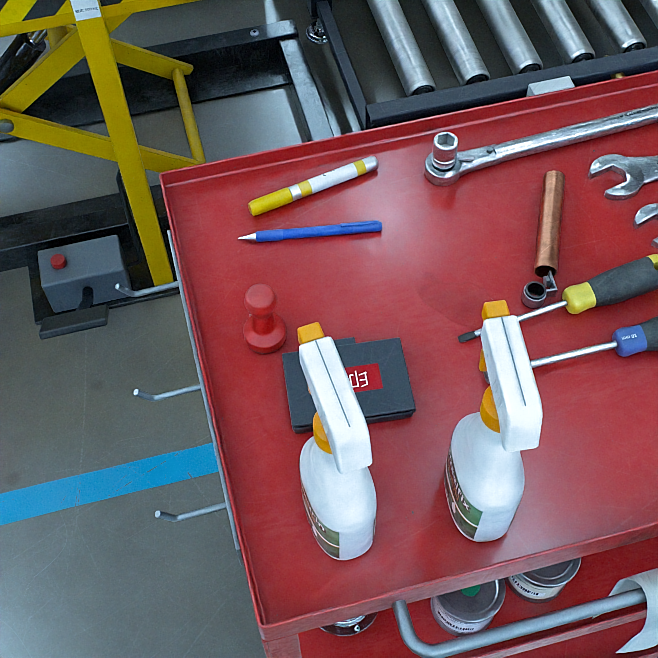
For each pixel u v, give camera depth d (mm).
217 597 1635
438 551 800
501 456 706
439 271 948
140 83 2261
